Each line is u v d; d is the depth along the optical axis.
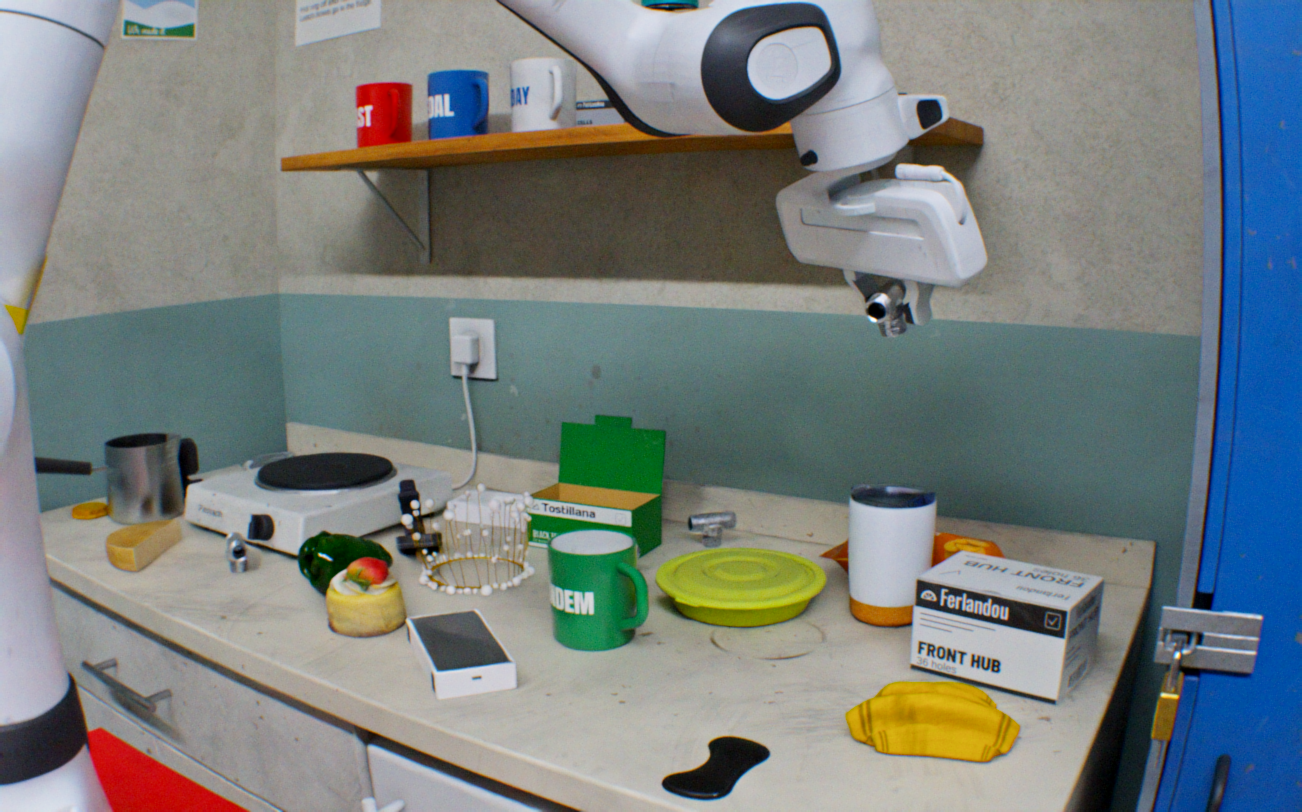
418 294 1.563
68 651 1.224
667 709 0.824
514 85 1.239
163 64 1.489
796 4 0.714
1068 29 1.013
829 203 0.840
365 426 1.667
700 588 1.001
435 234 1.528
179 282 1.569
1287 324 0.562
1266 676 0.589
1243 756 0.601
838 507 1.224
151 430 1.544
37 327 1.352
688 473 1.349
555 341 1.434
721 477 1.323
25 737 0.484
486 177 1.461
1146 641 1.055
